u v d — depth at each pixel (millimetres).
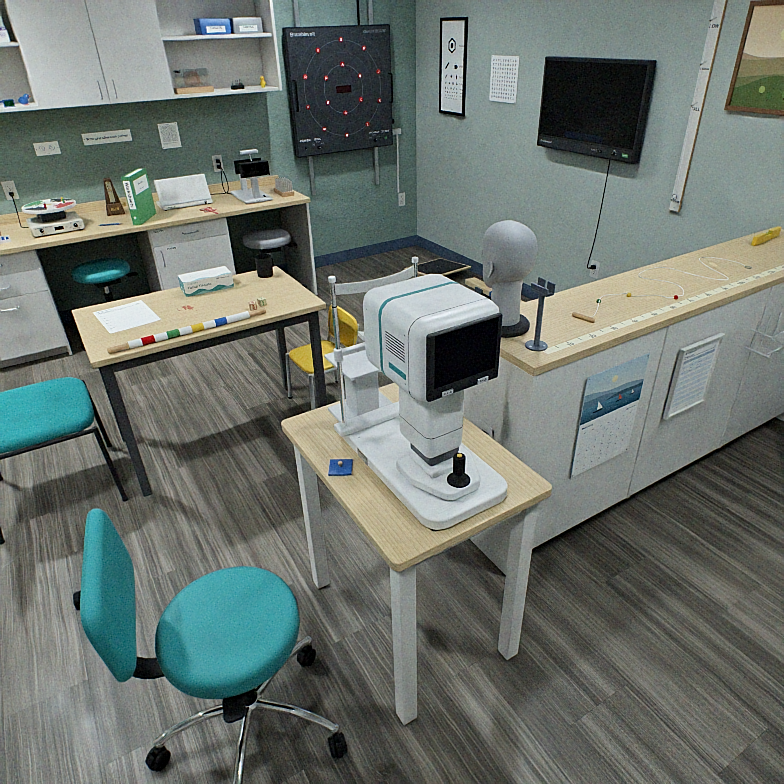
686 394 2298
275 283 2924
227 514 2579
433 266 4920
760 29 2642
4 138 3655
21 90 3585
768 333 2477
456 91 4489
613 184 3554
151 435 3095
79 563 2362
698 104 2966
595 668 1926
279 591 1602
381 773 1673
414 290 1377
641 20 3108
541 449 1973
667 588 2188
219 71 4096
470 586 2218
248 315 2564
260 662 1431
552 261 4173
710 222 3112
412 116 5018
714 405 2511
